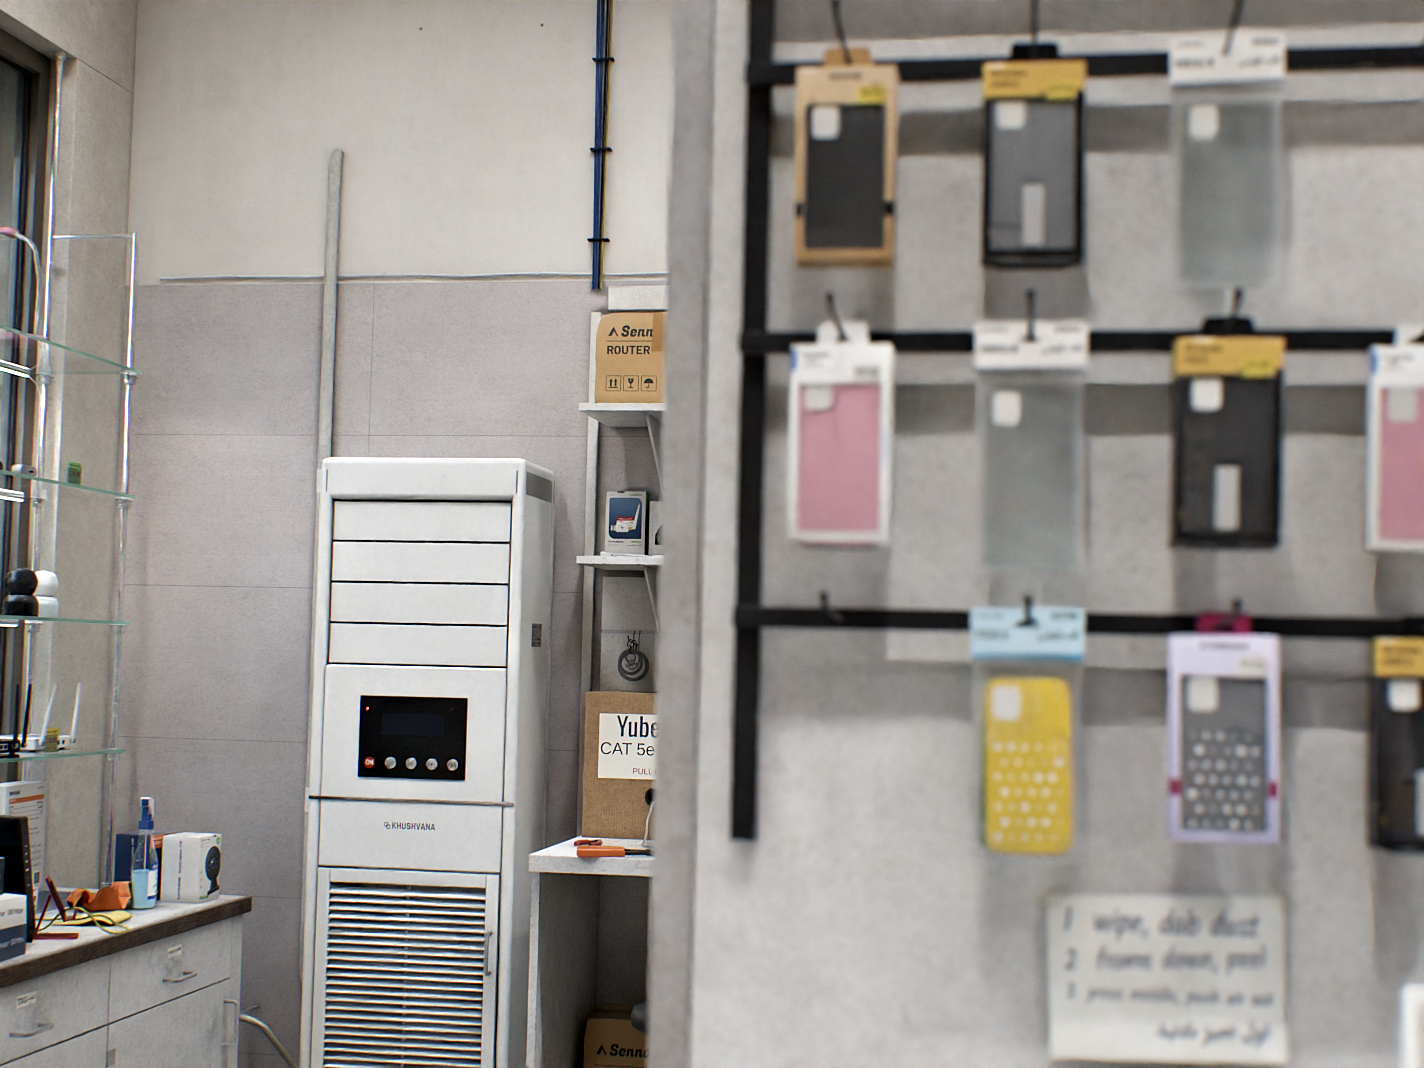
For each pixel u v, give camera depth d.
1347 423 1.781
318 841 4.539
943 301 1.849
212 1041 4.418
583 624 4.788
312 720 4.560
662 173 4.855
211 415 5.004
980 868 1.807
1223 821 1.704
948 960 1.806
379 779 4.521
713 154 1.896
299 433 4.961
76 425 4.822
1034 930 1.795
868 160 1.795
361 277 4.967
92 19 4.878
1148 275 1.819
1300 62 1.774
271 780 4.910
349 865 4.519
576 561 4.819
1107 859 1.789
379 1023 4.486
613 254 4.861
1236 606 1.608
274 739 4.916
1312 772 1.765
